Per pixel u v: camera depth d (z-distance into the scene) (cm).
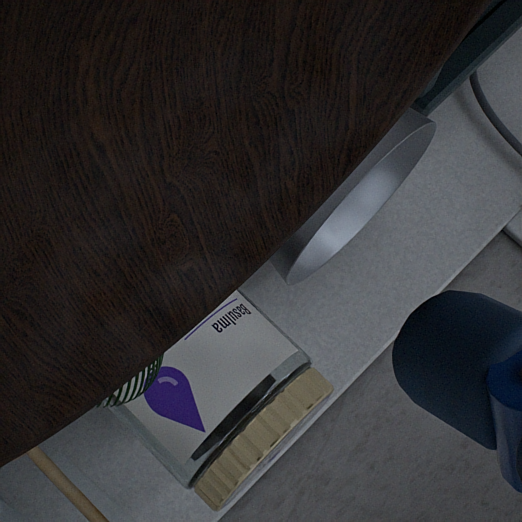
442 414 14.4
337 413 58.7
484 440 13.8
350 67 31.2
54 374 27.8
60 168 27.4
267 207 32.3
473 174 64.2
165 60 28.4
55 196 27.6
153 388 44.5
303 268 56.2
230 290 32.3
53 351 27.9
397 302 60.4
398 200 63.0
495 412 13.1
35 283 27.5
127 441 55.8
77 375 28.4
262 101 31.0
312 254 57.3
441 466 58.1
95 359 29.0
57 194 27.6
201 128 30.5
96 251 29.2
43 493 54.3
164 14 27.2
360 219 58.6
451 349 14.1
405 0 29.9
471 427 13.8
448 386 14.0
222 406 43.7
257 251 32.4
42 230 27.5
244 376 44.2
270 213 32.4
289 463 57.4
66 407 27.8
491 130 65.6
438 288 61.0
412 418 59.0
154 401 44.6
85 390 28.5
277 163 32.1
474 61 60.3
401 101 31.8
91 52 25.8
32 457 45.1
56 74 25.2
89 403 28.6
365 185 58.3
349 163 32.5
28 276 27.2
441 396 14.2
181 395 44.1
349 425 58.5
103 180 28.8
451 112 65.8
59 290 28.2
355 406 59.0
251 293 59.7
